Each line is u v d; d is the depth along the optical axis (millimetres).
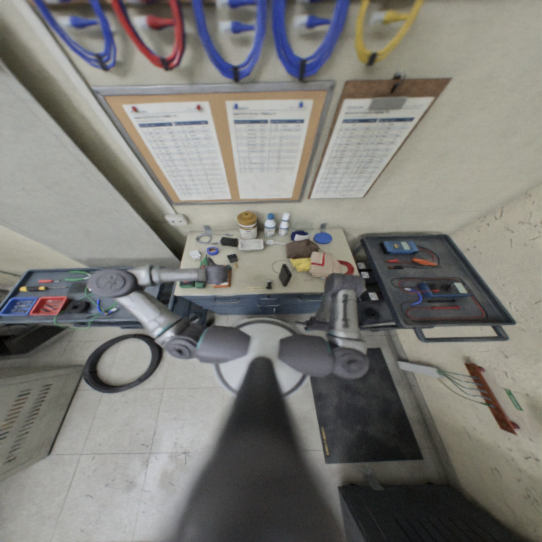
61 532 910
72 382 1196
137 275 369
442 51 328
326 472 1006
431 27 302
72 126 432
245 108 398
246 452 57
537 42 319
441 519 757
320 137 467
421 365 1096
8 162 442
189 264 763
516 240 694
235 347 346
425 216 793
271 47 319
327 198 658
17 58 326
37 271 780
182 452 1057
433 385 1055
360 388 1204
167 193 627
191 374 1266
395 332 1330
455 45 321
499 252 744
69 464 1038
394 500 847
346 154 497
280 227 781
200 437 1091
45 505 957
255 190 623
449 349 957
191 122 422
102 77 352
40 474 1018
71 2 267
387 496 868
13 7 276
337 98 390
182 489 55
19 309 696
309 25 276
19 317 682
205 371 1274
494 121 439
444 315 662
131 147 482
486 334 797
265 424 79
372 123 425
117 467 1028
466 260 762
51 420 1071
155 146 473
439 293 670
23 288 717
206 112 403
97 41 309
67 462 1042
